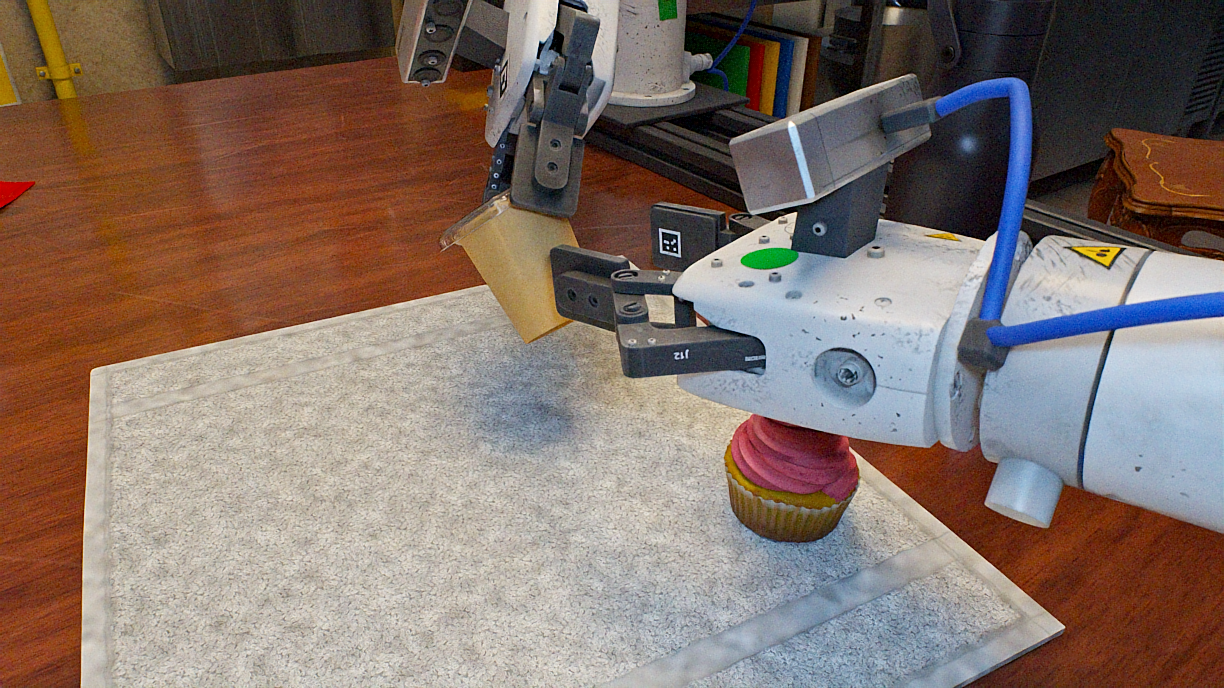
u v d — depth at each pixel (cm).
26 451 45.9
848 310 25.9
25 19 162.7
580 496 42.7
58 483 43.7
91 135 94.6
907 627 35.8
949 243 29.4
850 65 240.8
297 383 51.3
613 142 90.5
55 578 38.1
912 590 37.6
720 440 46.9
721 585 37.7
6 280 63.5
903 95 29.3
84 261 66.6
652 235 39.8
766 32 209.3
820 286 27.2
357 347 55.0
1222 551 40.5
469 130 98.1
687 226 38.2
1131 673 34.4
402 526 40.7
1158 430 21.6
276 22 169.8
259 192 80.1
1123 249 24.1
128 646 34.5
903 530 40.9
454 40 43.4
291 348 54.8
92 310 59.7
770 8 271.5
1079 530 41.7
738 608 36.6
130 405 49.1
